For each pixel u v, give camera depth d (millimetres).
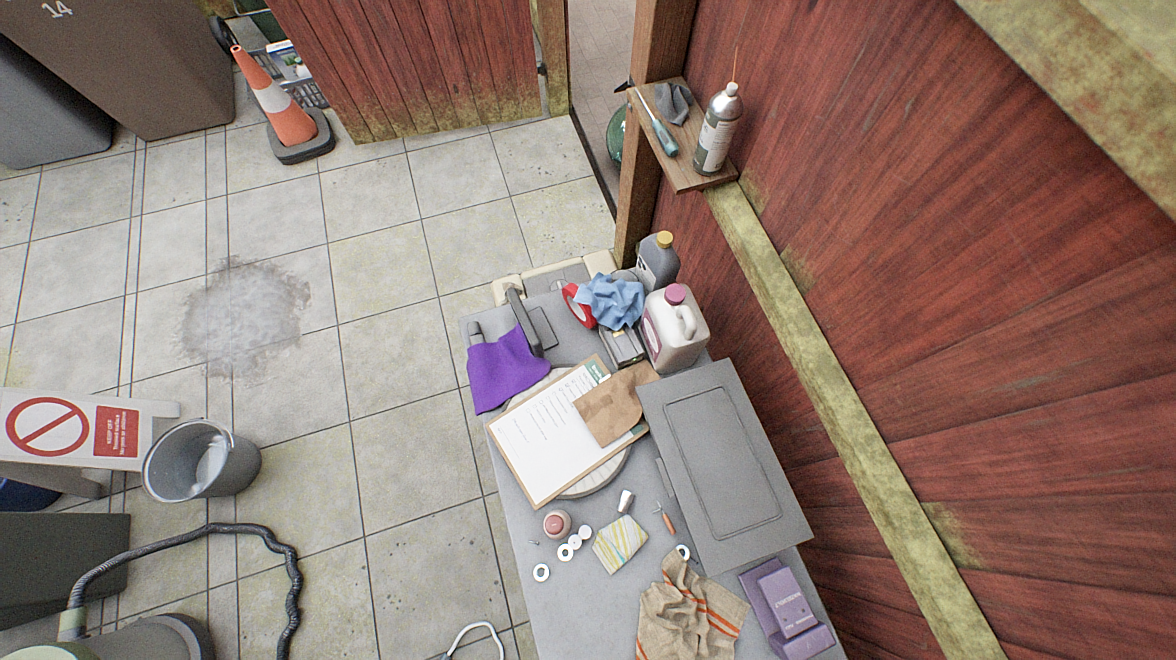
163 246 2136
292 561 1602
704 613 911
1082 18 360
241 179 2290
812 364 871
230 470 1581
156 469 1565
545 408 1069
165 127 2333
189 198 2243
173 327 1977
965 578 713
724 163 1010
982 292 557
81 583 1317
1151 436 437
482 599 1586
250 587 1597
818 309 875
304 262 2106
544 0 1911
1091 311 453
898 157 614
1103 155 409
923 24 533
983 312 565
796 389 1041
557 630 922
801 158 794
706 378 999
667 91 1034
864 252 718
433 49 1961
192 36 2239
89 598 1513
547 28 2021
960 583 715
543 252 2133
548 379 1103
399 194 2259
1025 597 620
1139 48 336
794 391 1052
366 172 2311
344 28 1810
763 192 943
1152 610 477
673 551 971
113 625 1551
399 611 1571
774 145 859
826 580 1179
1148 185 352
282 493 1716
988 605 688
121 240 2148
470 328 1147
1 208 2215
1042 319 497
